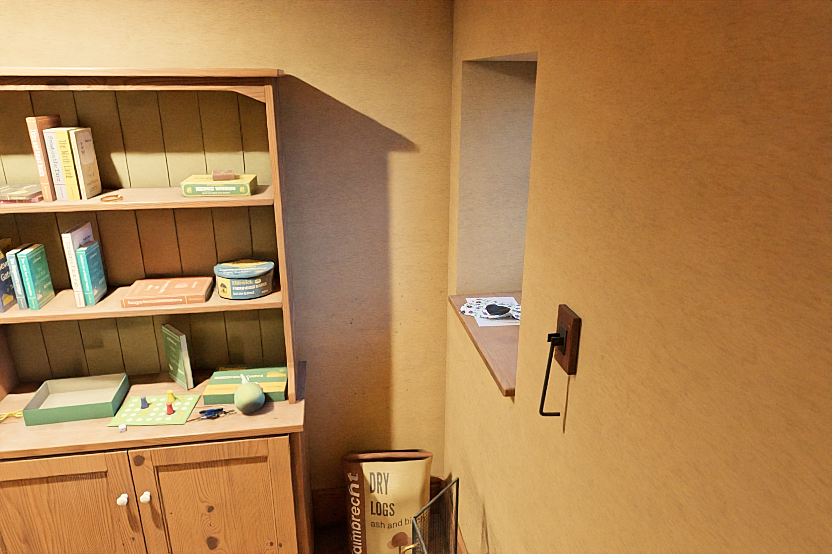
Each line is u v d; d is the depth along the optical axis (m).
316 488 2.359
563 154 1.053
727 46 0.616
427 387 2.288
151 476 1.723
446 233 2.088
